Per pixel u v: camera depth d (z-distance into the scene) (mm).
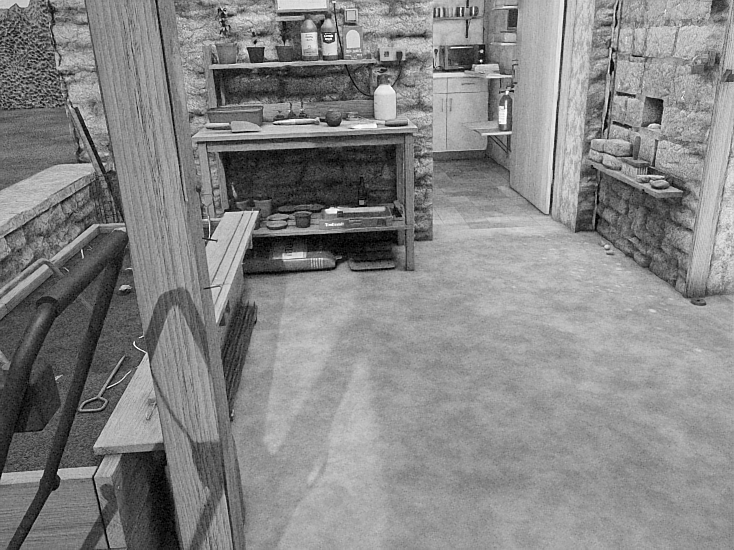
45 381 743
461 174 5918
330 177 3875
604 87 3813
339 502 1806
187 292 1147
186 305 1156
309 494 1842
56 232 3033
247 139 3212
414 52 3642
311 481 1895
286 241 3793
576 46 3916
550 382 2382
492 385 2376
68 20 3488
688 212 3036
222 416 1294
